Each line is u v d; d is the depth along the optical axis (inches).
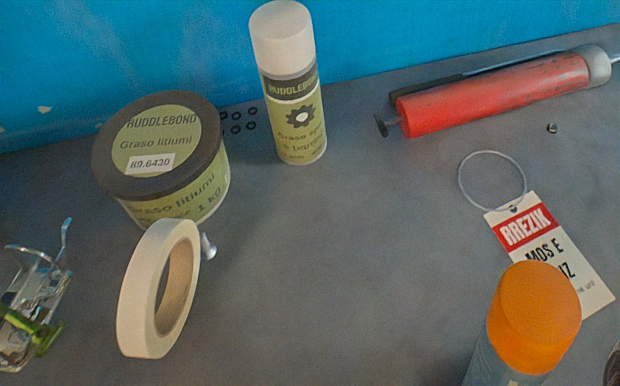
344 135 26.22
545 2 29.80
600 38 31.49
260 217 22.91
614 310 19.89
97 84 24.73
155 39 23.98
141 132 21.93
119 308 16.57
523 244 21.80
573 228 22.39
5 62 22.59
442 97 25.36
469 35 29.82
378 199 23.51
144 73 25.09
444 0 27.48
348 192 23.79
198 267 20.77
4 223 22.81
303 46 20.28
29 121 25.03
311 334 19.36
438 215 22.90
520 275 12.52
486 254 21.57
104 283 20.83
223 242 22.06
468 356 18.77
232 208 23.25
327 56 27.76
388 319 19.72
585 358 18.68
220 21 24.34
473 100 25.46
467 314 19.83
